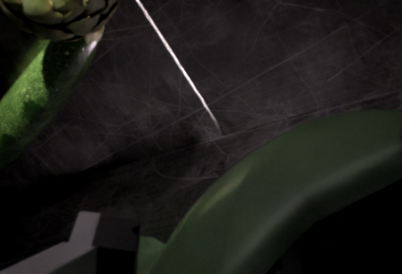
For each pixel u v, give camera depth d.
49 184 0.704
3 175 0.720
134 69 0.557
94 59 0.563
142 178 0.607
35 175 0.701
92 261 0.135
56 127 0.638
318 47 0.488
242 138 0.557
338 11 0.462
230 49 0.514
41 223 0.664
